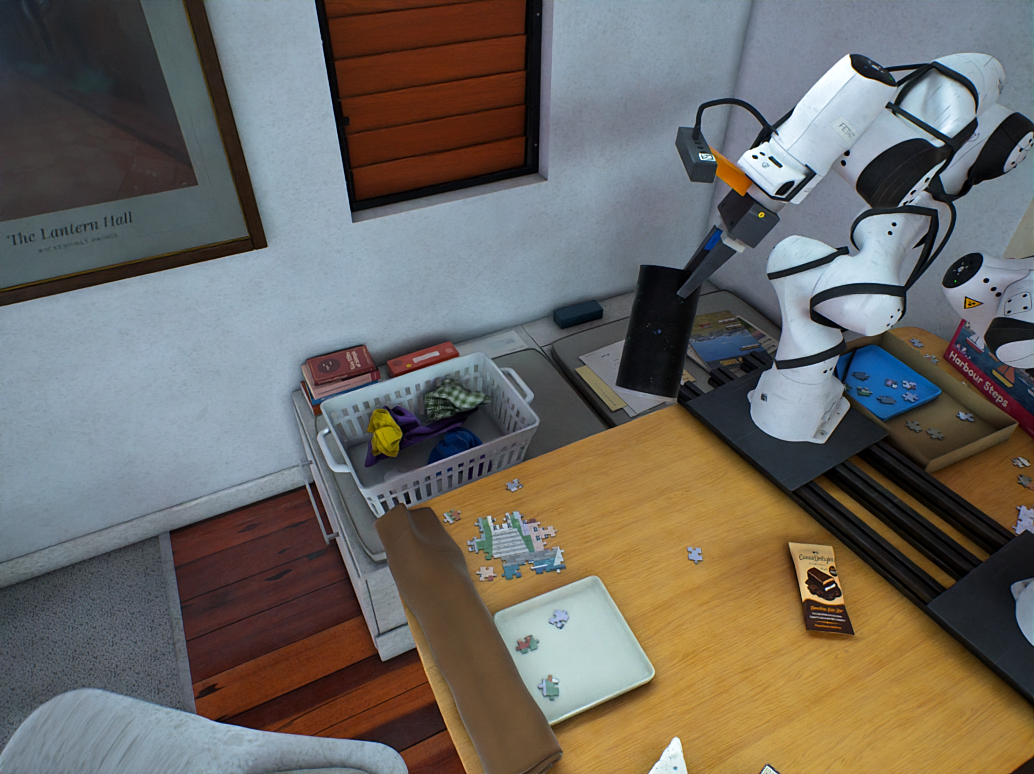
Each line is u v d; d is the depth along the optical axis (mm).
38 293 1610
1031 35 1426
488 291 2246
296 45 1574
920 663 1122
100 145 1504
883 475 1423
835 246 2030
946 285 1141
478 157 2034
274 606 2027
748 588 1225
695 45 2045
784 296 1295
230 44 1515
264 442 2202
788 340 1328
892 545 1245
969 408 1563
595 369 2133
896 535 1311
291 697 1828
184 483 2157
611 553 1279
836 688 1091
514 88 1957
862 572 1250
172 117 1534
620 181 2220
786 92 2026
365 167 1896
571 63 1902
